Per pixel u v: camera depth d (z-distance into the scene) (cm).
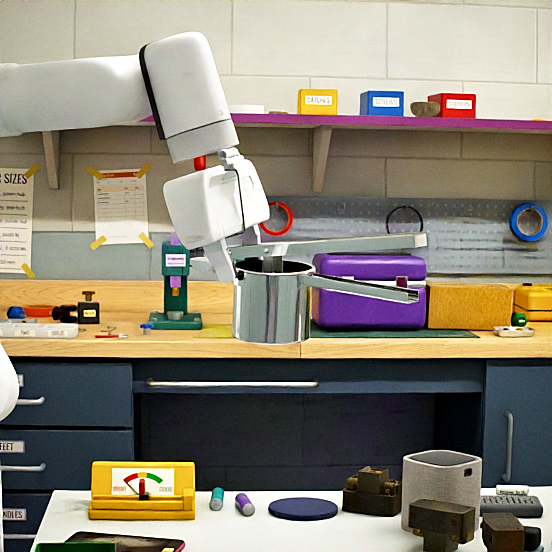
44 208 353.5
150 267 357.0
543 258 365.0
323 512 173.8
